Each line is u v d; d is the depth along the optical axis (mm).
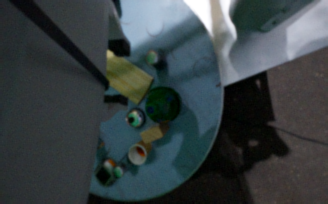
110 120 494
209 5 433
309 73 906
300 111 935
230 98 1038
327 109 902
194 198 1205
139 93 440
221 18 426
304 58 906
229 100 1041
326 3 366
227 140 1075
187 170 423
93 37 76
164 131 374
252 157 1039
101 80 76
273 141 992
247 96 1005
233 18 404
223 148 1090
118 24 117
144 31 421
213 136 389
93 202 1548
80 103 65
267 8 329
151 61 337
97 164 528
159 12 402
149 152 458
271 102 969
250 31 408
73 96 62
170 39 399
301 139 949
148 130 364
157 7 402
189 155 416
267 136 998
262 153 1018
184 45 388
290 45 388
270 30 393
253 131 1018
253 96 995
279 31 391
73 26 65
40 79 51
